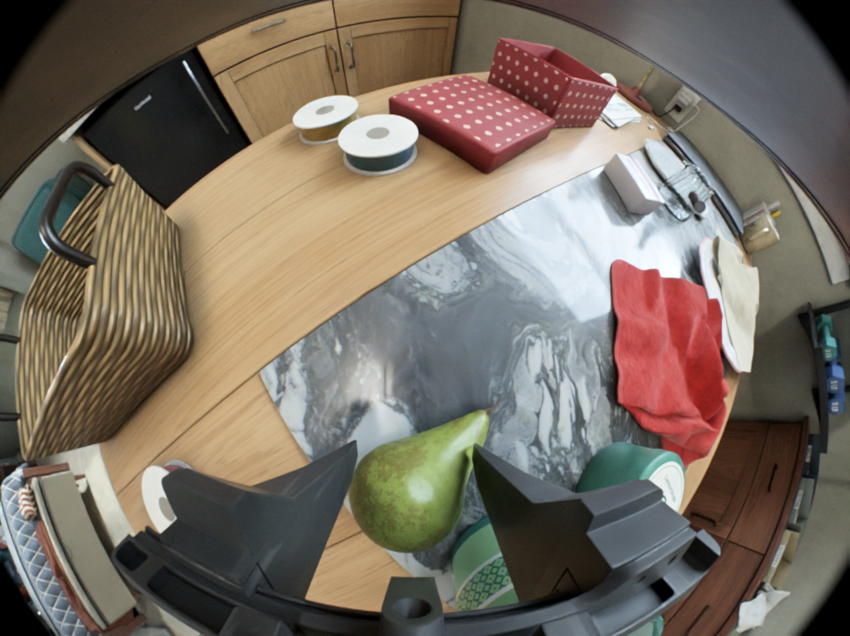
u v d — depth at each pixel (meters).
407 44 0.631
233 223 0.167
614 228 0.192
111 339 0.062
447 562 0.116
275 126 0.690
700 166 0.267
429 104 0.181
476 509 0.128
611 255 0.183
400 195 0.181
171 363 0.120
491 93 0.199
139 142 0.325
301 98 0.648
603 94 0.181
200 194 0.174
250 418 0.133
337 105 0.182
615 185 0.206
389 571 0.114
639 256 0.187
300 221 0.170
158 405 0.124
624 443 0.134
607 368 0.156
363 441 0.135
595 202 0.198
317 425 0.135
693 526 0.361
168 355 0.112
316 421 0.135
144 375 0.101
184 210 0.169
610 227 0.192
